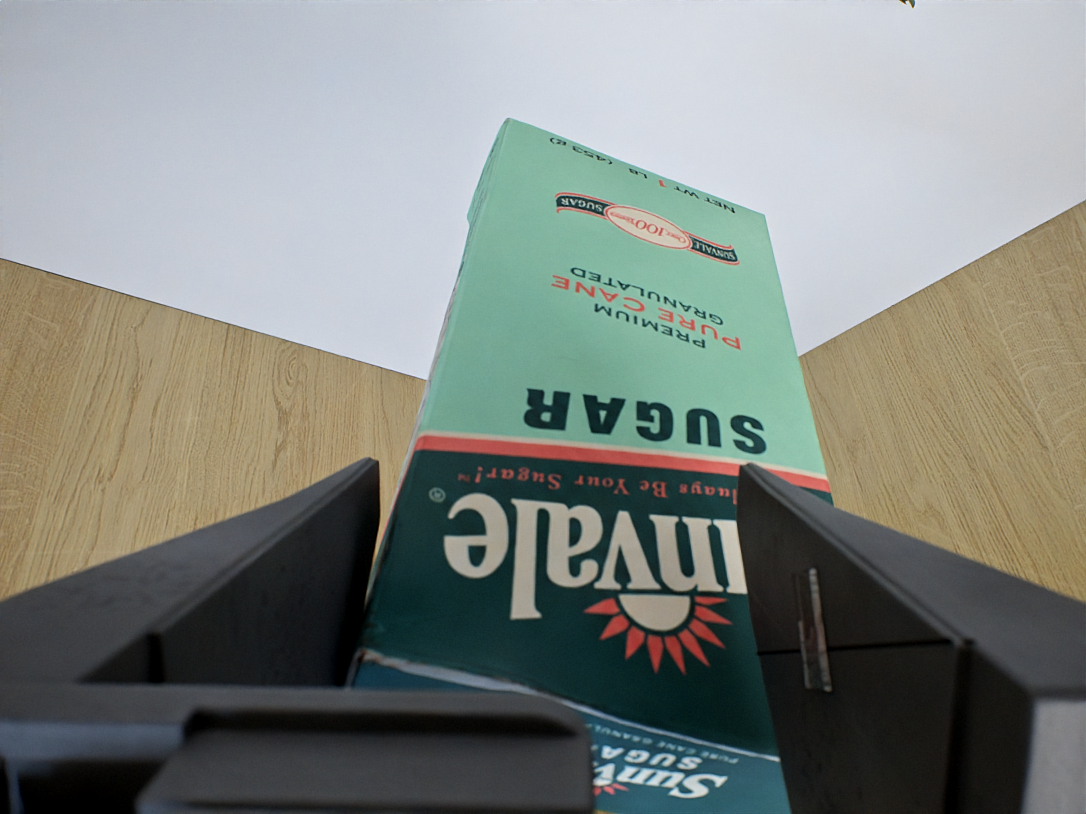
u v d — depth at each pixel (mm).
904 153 500
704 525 143
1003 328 579
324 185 487
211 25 386
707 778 122
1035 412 547
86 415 517
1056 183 536
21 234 506
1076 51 438
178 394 562
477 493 131
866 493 636
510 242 183
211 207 497
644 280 187
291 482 587
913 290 641
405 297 598
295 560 98
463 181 493
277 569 93
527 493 134
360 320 621
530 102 442
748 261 216
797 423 174
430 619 114
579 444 145
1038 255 572
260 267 554
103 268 542
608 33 406
